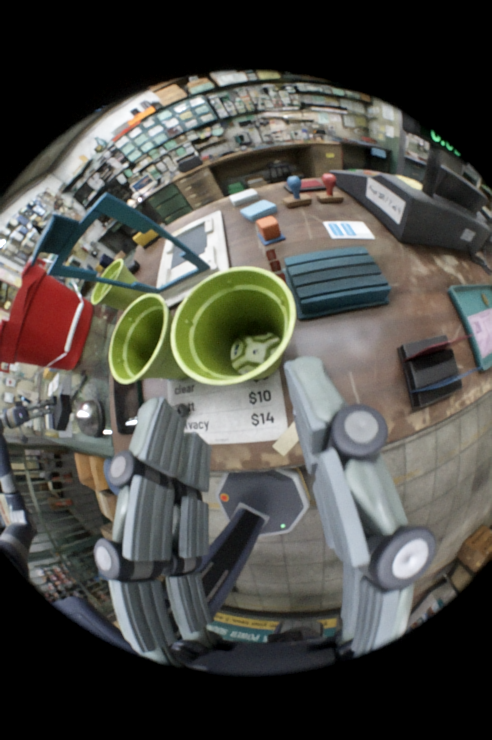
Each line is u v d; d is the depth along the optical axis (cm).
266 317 17.2
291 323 10.3
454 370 10.7
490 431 42.1
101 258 29.3
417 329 14.5
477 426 52.4
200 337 15.5
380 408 14.9
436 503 54.6
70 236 5.5
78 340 32.2
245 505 76.7
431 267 14.1
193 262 18.3
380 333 16.1
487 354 8.8
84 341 34.2
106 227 149.5
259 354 19.1
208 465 8.4
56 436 37.3
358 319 17.1
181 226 31.8
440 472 61.4
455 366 10.7
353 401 15.9
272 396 18.4
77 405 32.1
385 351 15.6
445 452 63.5
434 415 12.3
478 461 43.2
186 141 66.3
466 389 10.7
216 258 23.6
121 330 16.9
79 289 99.1
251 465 17.7
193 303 13.9
